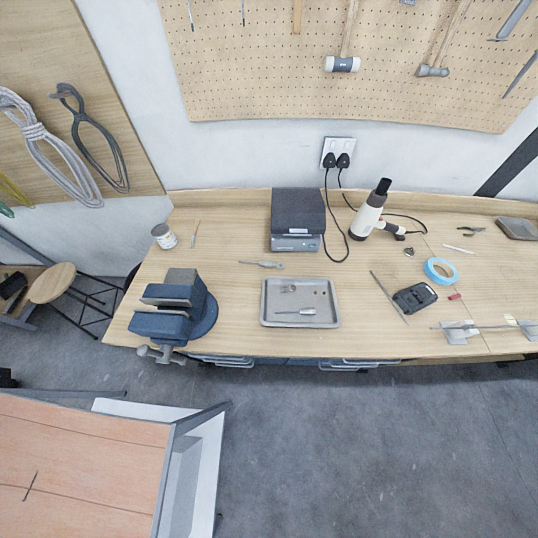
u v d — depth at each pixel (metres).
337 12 0.388
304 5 0.382
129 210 1.008
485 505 0.745
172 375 1.195
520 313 0.494
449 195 0.737
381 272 0.605
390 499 0.796
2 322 1.217
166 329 0.343
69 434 0.370
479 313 0.503
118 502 0.305
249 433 1.003
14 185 0.755
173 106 0.595
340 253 0.660
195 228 0.755
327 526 0.752
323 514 0.780
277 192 0.627
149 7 0.389
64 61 0.455
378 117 0.586
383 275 0.598
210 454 0.790
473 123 0.559
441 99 0.518
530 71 0.428
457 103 0.519
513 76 0.441
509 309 0.504
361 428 0.996
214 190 0.785
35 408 0.397
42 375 1.167
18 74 0.469
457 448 0.895
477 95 0.492
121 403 0.911
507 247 0.664
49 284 0.940
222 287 0.586
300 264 0.634
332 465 0.901
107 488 0.317
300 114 0.598
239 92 0.551
